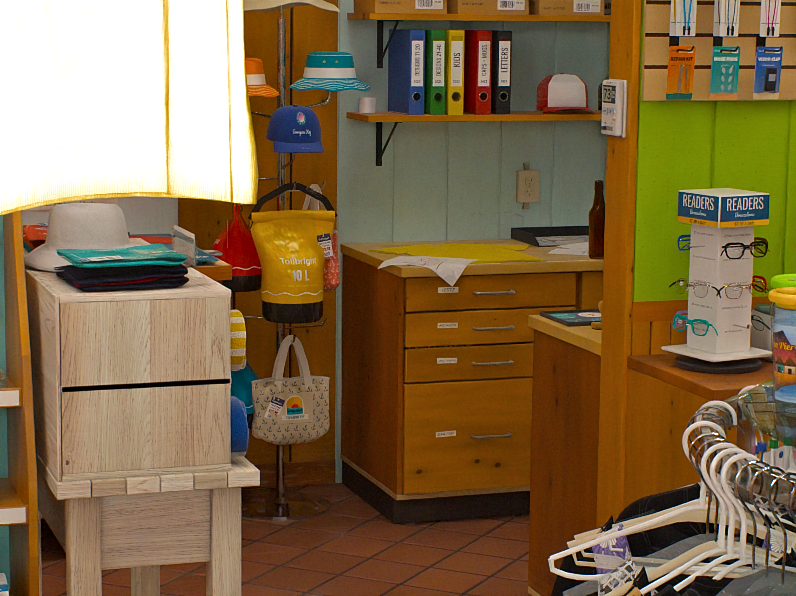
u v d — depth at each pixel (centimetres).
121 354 372.9
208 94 83.4
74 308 368.7
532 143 702.9
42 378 385.9
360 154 682.6
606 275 476.6
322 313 636.4
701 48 462.5
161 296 373.8
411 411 632.7
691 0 452.5
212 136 83.6
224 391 380.6
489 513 653.5
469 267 630.7
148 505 382.3
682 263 471.2
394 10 654.2
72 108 84.9
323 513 654.5
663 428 453.0
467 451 641.1
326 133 677.5
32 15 84.7
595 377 491.2
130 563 382.9
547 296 642.3
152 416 376.7
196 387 378.7
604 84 467.4
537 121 702.3
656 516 268.3
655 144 464.3
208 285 383.7
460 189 696.5
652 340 471.6
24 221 646.0
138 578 463.8
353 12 674.3
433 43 659.2
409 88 659.4
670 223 468.6
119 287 374.1
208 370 378.9
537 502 530.0
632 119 461.0
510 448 646.0
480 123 695.3
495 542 622.3
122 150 84.1
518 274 637.9
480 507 652.1
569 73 703.5
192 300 375.9
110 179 84.4
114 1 83.6
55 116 85.2
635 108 460.8
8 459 406.9
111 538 380.9
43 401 385.8
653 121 463.2
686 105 465.4
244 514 649.6
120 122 84.0
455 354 634.8
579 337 498.6
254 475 383.7
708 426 253.5
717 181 471.0
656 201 466.6
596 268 645.3
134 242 451.2
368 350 659.9
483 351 637.8
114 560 381.8
